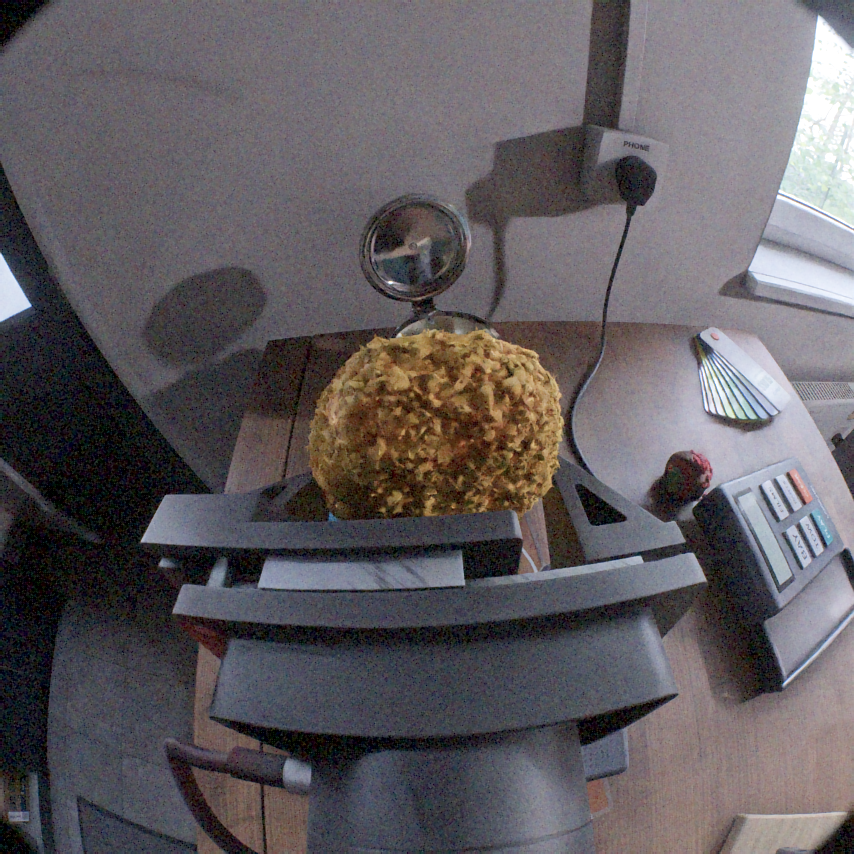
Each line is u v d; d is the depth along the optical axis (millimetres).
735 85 223
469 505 92
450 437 79
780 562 217
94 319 450
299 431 376
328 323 517
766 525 239
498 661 56
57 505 1003
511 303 504
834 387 573
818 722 154
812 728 153
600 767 163
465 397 78
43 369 524
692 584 57
